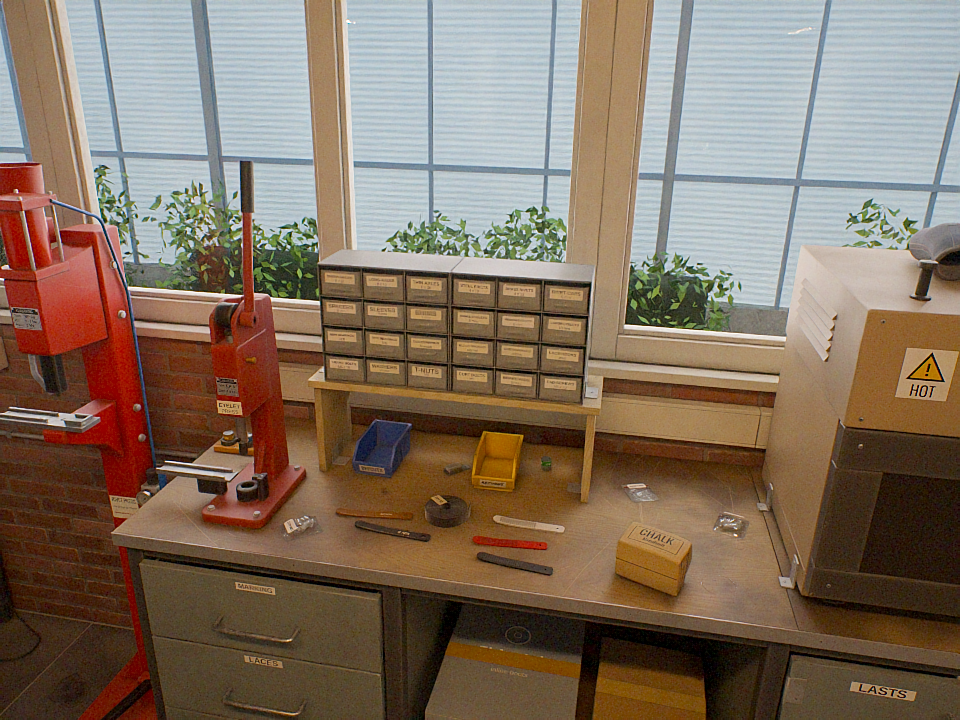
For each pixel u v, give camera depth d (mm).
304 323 2035
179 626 1623
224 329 1535
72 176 2016
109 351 1838
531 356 1602
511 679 1775
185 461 2250
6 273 1574
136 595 1643
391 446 1942
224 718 1699
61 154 1999
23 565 2550
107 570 2476
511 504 1694
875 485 1234
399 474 1813
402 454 1864
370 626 1514
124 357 1876
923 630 1324
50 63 1913
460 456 1906
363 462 1789
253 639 1592
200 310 2085
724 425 1825
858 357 1165
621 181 1736
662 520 1643
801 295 1549
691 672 1854
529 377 1621
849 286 1262
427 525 1607
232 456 1883
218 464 1843
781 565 1496
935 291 1241
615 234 1782
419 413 2032
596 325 1872
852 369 1186
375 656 1540
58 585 2547
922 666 1323
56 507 2422
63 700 2255
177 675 1679
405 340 1653
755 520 1650
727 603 1383
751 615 1353
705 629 1353
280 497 1664
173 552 1545
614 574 1459
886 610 1373
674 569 1372
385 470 1789
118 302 1835
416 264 1633
